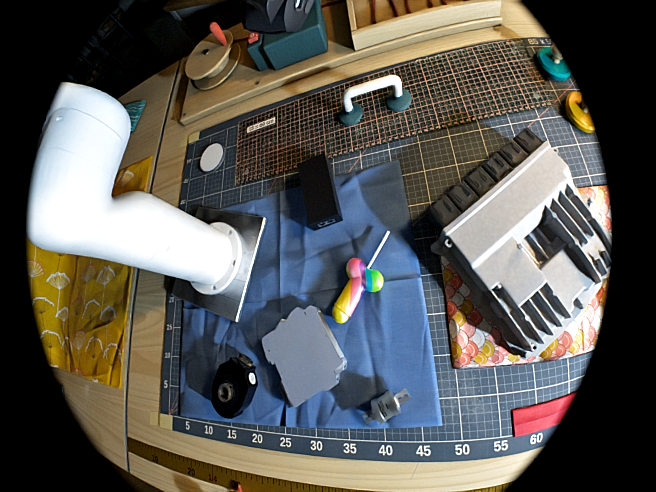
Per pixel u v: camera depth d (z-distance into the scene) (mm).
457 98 416
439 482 289
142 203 305
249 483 366
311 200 424
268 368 403
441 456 296
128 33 1539
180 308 495
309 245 436
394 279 376
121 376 509
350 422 344
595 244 269
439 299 349
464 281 335
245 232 476
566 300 274
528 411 274
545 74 371
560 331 278
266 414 385
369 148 447
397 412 307
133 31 3509
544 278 279
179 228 354
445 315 341
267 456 369
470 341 321
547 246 307
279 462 361
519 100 374
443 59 445
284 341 388
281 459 362
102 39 3922
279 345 389
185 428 424
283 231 461
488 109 393
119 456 460
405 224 391
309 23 479
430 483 293
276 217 474
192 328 473
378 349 358
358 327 375
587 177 314
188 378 448
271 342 395
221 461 390
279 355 385
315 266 422
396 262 381
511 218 305
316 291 411
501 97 390
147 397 472
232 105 608
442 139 407
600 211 295
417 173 406
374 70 490
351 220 423
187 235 367
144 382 484
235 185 530
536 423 265
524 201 304
